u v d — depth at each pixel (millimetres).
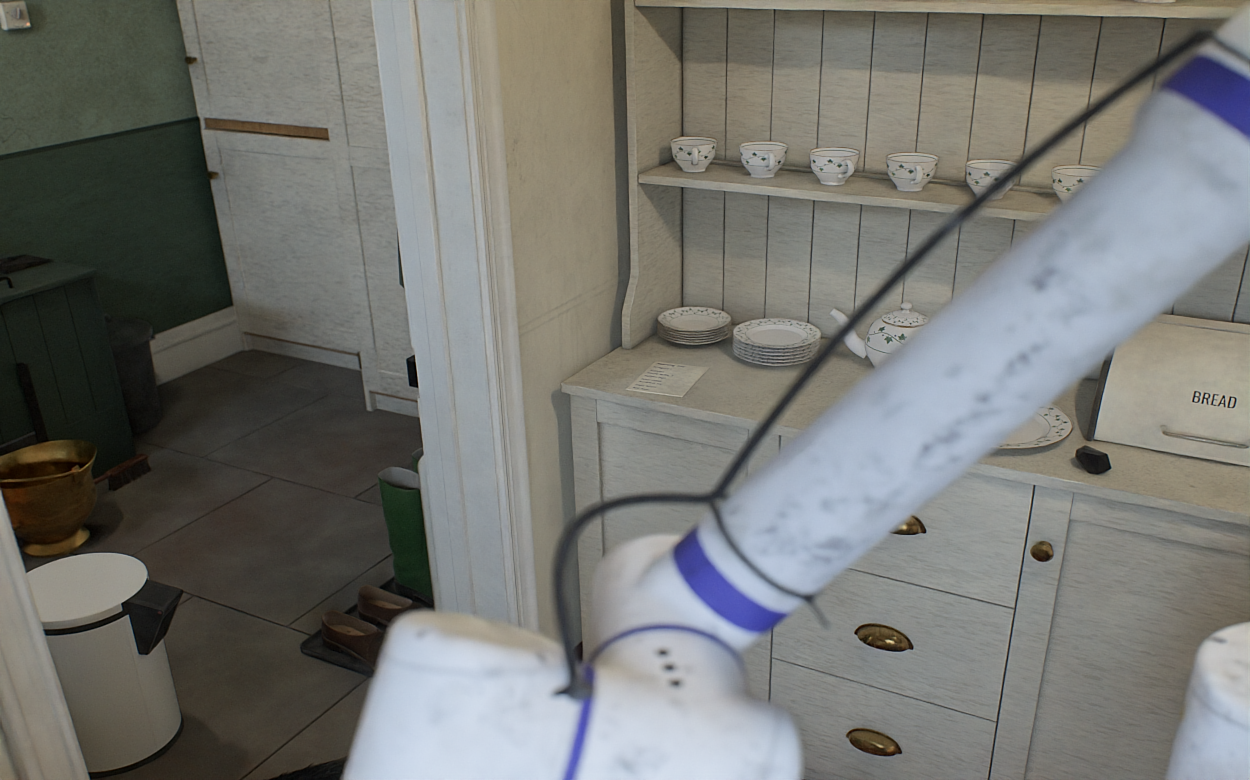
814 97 2132
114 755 2344
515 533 2158
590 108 2098
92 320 3446
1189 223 601
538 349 2112
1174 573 1741
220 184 4286
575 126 2067
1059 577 1833
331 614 2764
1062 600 1849
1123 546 1762
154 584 2313
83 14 3778
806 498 690
